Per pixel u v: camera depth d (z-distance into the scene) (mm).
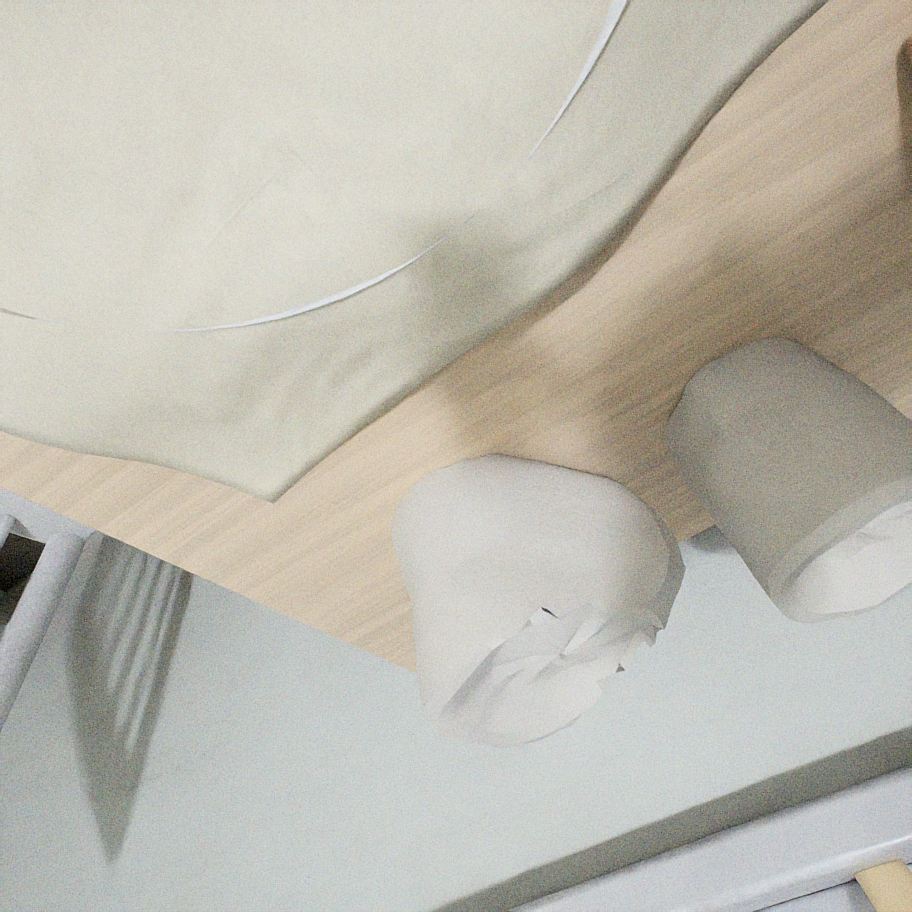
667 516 327
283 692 601
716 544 429
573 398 246
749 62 166
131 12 119
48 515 579
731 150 185
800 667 356
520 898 372
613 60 142
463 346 202
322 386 202
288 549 274
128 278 150
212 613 761
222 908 497
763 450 212
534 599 199
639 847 351
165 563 918
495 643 192
